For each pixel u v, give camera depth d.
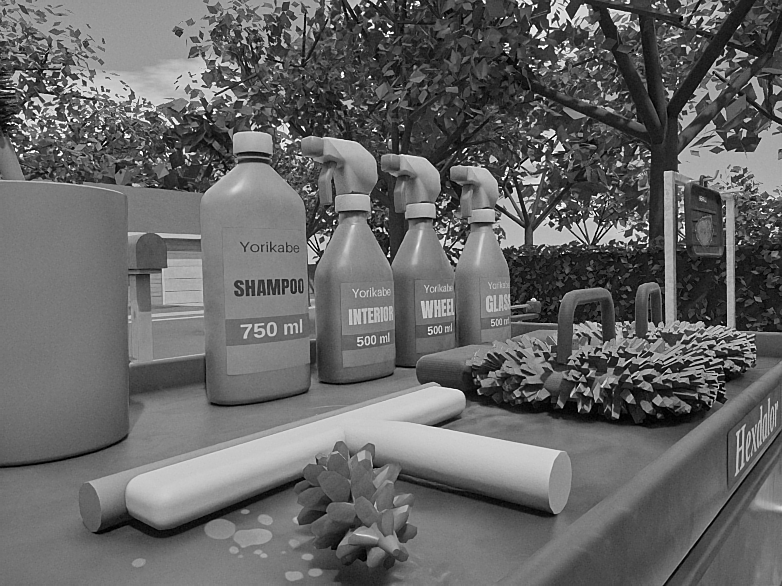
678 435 0.373
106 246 0.373
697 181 2.144
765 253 4.459
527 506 0.261
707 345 0.535
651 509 0.200
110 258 0.377
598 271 5.451
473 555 0.222
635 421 0.401
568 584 0.152
